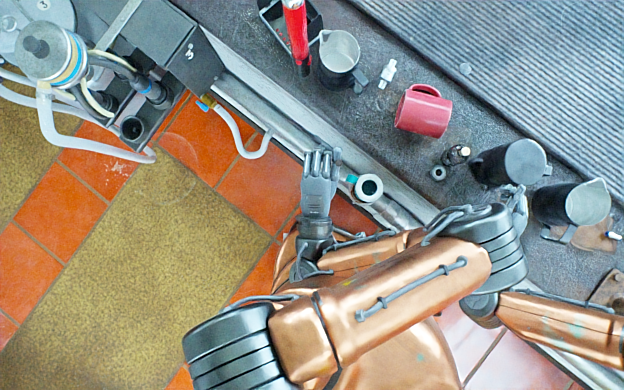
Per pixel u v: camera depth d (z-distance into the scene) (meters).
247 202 1.617
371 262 0.585
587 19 0.818
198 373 0.374
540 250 0.828
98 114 0.920
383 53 0.855
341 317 0.387
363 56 0.857
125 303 1.633
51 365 1.641
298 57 0.748
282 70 0.865
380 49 0.856
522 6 0.825
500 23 0.827
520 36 0.824
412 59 0.852
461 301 0.670
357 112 0.855
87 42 0.912
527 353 1.547
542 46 0.821
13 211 1.668
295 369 0.372
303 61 0.767
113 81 1.143
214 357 0.368
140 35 0.890
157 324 1.624
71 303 1.644
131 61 1.105
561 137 0.814
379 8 0.840
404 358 0.542
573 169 0.816
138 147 1.133
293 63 0.798
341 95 0.857
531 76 0.821
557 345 0.562
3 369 1.651
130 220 1.641
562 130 0.815
